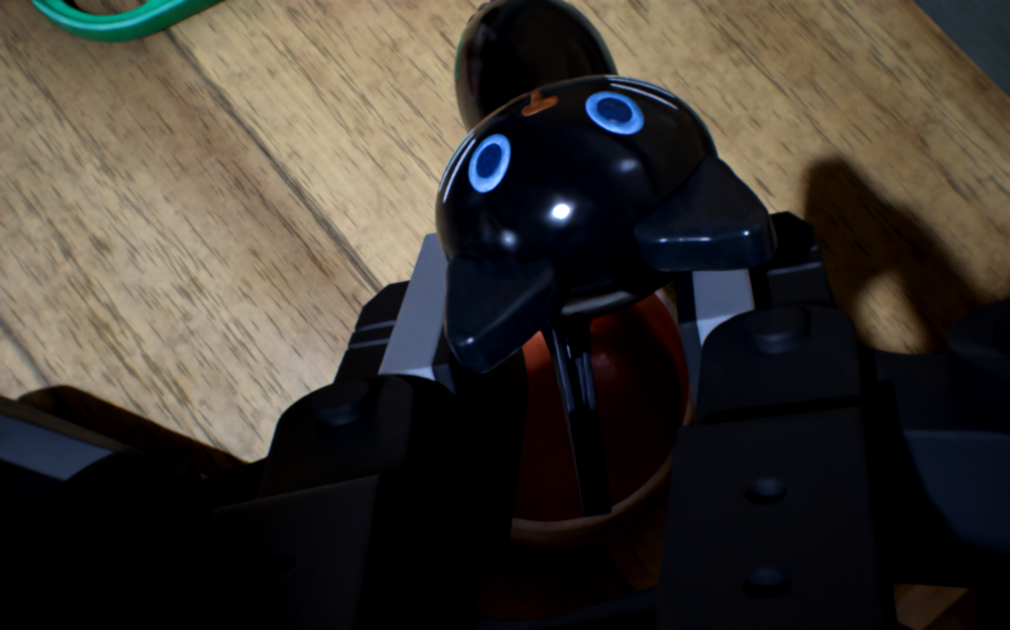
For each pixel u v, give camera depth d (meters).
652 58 0.490
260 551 0.094
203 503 0.119
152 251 0.485
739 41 0.489
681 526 0.085
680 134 0.127
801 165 0.478
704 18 0.492
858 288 0.467
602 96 0.127
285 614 0.087
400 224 0.482
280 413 0.470
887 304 0.465
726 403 0.107
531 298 0.122
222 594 0.090
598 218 0.123
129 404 0.474
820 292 0.131
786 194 0.476
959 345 0.107
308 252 0.482
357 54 0.497
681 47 0.490
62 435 0.420
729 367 0.112
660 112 0.127
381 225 0.482
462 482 0.131
